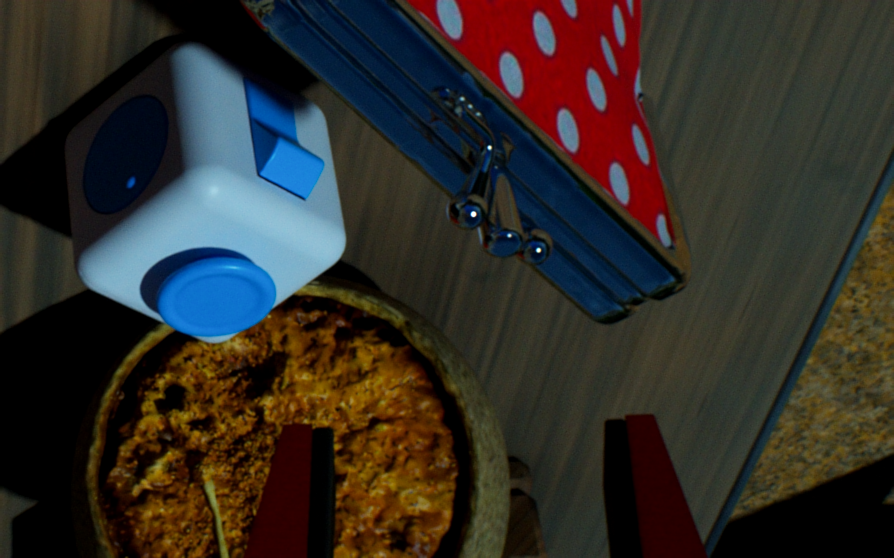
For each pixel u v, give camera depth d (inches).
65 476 19.54
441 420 16.64
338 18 11.22
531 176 12.10
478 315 18.31
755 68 16.43
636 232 12.64
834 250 18.04
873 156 17.23
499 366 18.83
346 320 16.96
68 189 16.01
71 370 18.47
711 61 16.34
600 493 20.33
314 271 15.60
